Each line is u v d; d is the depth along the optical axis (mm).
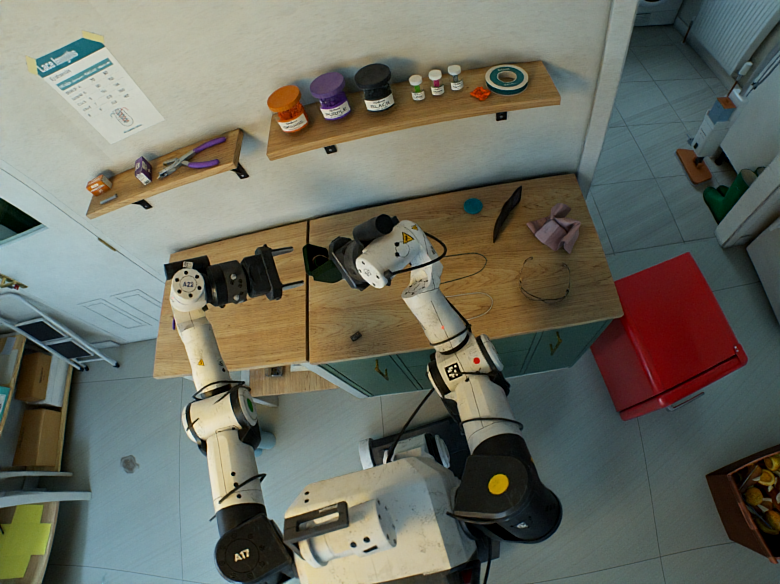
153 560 1794
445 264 1221
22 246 1296
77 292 1708
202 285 741
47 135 870
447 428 1652
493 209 1265
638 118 2323
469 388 701
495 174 1284
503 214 1194
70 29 647
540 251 1176
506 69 858
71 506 2011
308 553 431
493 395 671
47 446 2000
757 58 2004
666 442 1581
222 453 660
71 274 1549
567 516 1561
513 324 1106
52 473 1962
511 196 1181
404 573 492
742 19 1967
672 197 2053
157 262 1563
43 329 1887
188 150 1016
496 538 571
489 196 1288
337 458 1873
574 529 1529
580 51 849
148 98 854
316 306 1251
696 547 1361
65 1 603
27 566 1660
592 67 893
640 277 1427
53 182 1032
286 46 803
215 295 780
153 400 2197
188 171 977
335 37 799
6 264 1391
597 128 1081
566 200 1227
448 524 522
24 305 1761
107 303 1847
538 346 1288
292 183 1240
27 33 642
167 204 1243
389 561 503
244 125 999
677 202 2035
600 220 2092
